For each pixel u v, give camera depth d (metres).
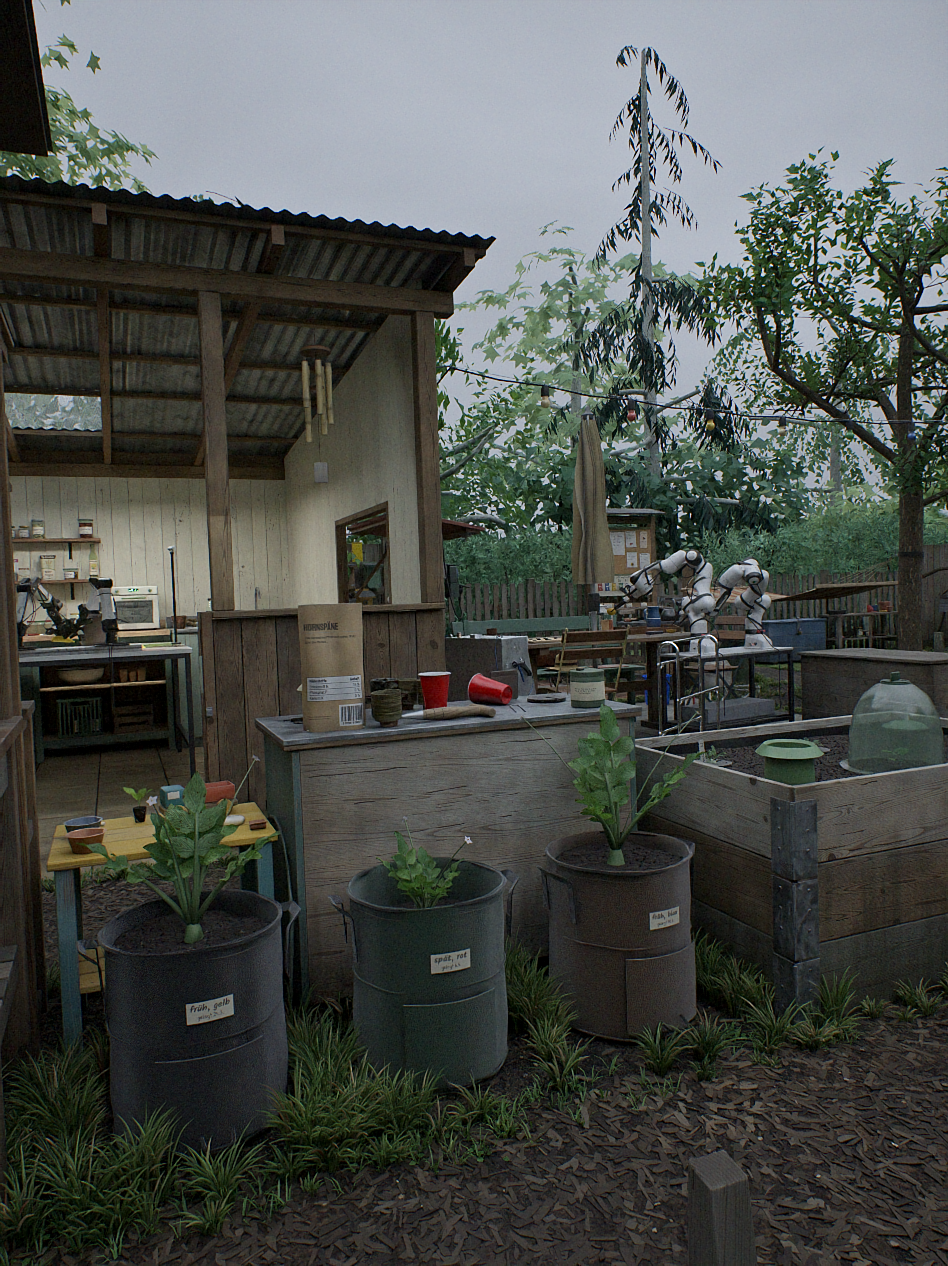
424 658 4.137
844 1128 1.751
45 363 4.998
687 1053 2.053
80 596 6.818
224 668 3.797
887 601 12.757
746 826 2.282
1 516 2.005
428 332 4.091
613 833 2.234
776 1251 1.433
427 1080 1.830
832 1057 2.007
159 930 1.930
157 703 7.015
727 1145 1.710
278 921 1.840
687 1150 1.700
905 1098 1.837
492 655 4.962
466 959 1.899
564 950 2.168
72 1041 2.063
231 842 2.178
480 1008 1.911
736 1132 1.746
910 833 2.272
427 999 1.882
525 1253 1.446
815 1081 1.913
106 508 6.873
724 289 6.816
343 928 2.255
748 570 6.059
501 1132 1.769
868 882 2.222
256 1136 1.794
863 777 2.209
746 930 2.302
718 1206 0.594
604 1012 2.098
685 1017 2.118
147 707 6.533
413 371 4.139
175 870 1.847
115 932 1.875
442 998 1.888
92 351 4.903
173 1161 1.724
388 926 1.891
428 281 4.289
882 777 2.231
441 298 4.111
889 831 2.244
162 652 5.370
